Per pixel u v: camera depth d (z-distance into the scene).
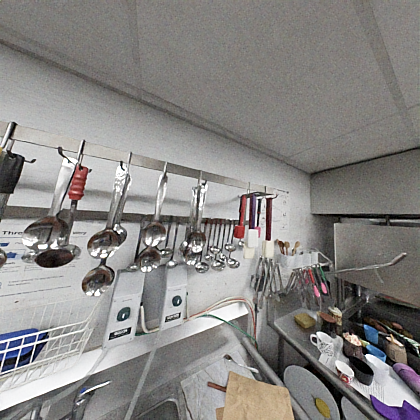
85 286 0.311
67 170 0.306
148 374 0.550
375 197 1.030
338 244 1.133
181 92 0.616
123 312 0.459
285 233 1.189
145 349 0.560
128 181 0.417
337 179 1.265
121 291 0.504
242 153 1.006
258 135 0.890
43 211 0.464
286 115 0.708
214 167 0.872
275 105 0.651
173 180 0.732
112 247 0.325
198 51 0.458
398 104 0.601
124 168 0.347
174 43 0.441
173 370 0.597
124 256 0.597
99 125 0.589
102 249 0.317
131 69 0.528
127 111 0.648
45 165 0.499
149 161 0.422
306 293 0.818
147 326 0.619
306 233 1.362
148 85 0.593
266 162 1.137
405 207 0.901
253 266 0.971
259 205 0.695
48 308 0.476
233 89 0.585
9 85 0.472
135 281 0.548
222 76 0.534
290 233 1.226
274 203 1.142
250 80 0.542
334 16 0.361
